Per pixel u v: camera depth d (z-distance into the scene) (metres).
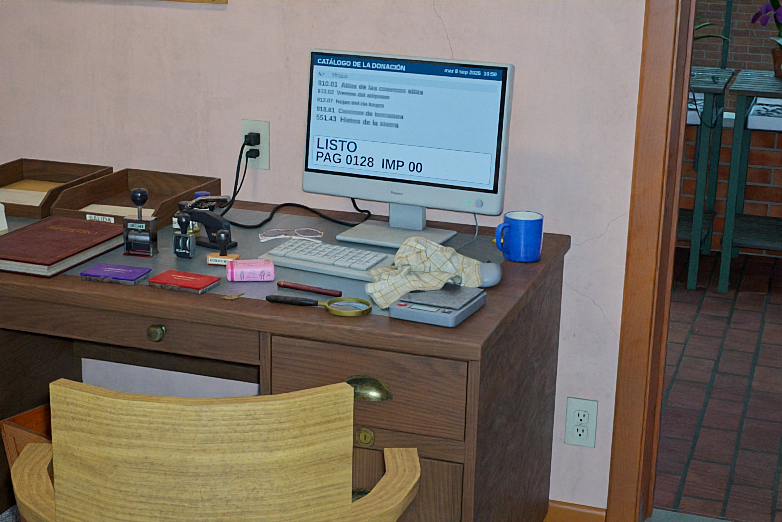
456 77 2.770
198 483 1.583
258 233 2.911
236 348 2.450
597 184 2.932
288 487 1.611
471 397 2.319
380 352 2.353
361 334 2.311
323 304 2.406
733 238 5.179
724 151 5.636
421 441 2.374
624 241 2.945
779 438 3.788
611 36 2.841
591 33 2.853
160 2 3.159
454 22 2.943
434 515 2.401
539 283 2.676
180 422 1.563
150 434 1.573
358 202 3.126
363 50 3.027
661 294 3.043
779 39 5.030
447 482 2.376
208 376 3.306
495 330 2.337
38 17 3.275
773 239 5.180
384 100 2.842
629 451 3.050
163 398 1.574
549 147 2.946
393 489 1.779
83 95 3.290
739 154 4.991
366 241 2.832
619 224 2.939
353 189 2.902
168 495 1.591
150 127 3.253
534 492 2.941
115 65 3.240
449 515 2.392
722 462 3.619
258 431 1.579
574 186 2.950
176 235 2.700
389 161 2.857
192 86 3.188
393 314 2.355
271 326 2.364
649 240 2.910
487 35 2.926
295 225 2.988
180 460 1.576
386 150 2.856
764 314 4.912
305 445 1.607
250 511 1.605
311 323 2.338
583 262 2.988
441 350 2.270
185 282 2.492
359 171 2.888
